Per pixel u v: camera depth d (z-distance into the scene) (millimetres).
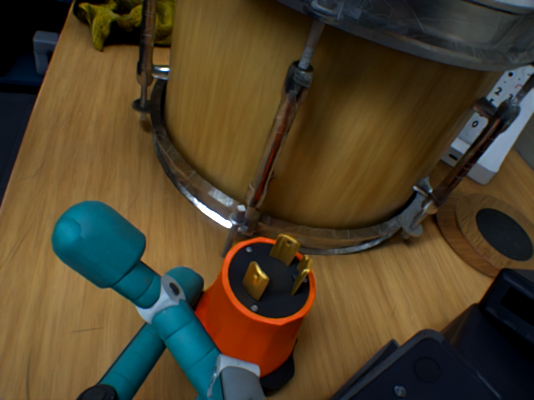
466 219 379
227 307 187
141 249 130
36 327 215
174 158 297
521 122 436
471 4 169
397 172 264
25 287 228
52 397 194
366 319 278
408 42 176
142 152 331
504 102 233
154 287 133
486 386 137
